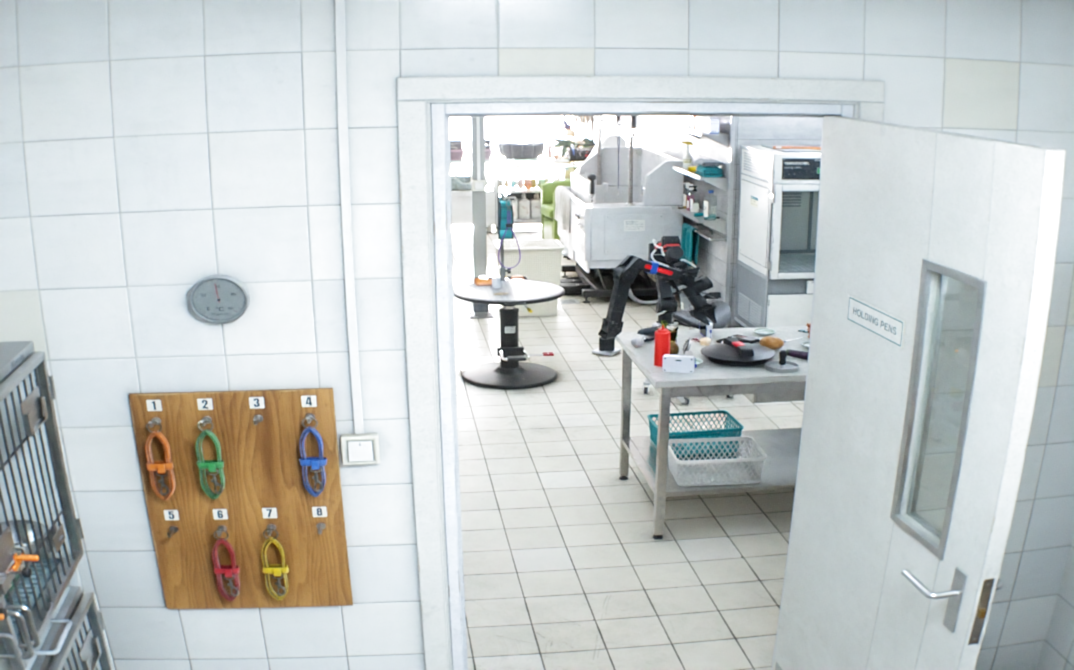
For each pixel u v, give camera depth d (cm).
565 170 1221.1
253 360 252.9
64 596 225.8
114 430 254.2
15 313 242.6
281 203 242.3
